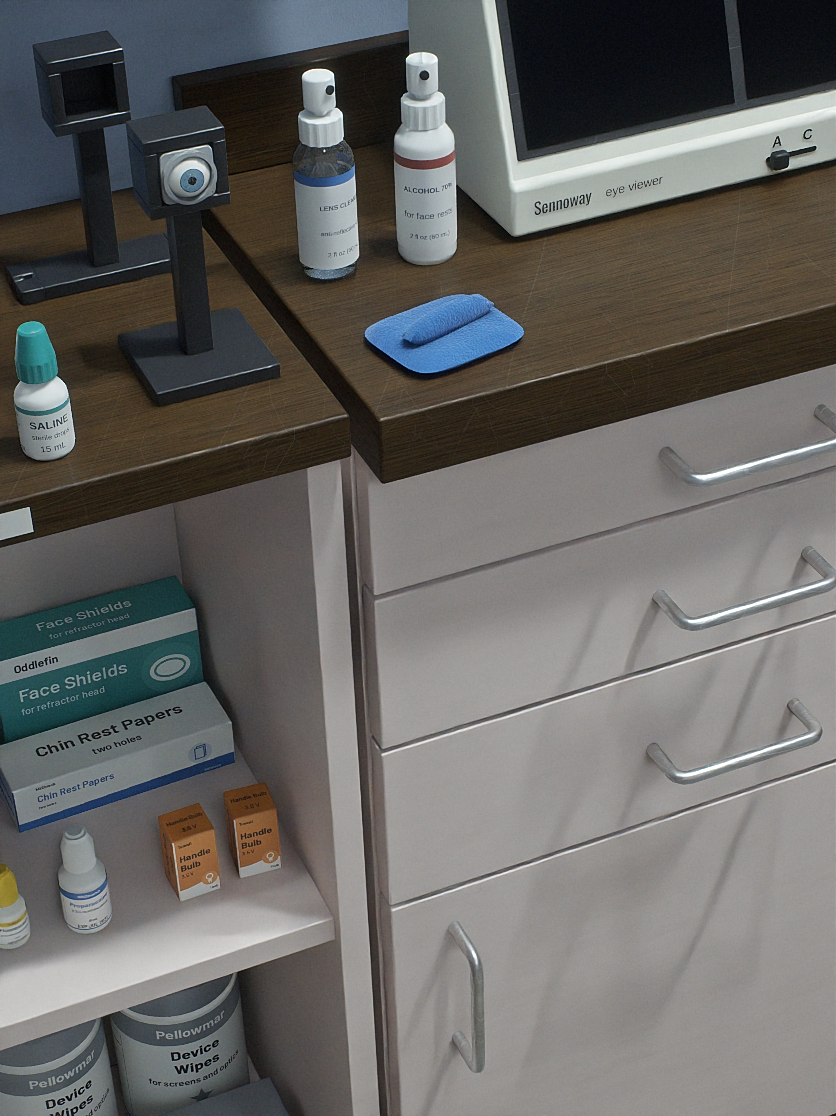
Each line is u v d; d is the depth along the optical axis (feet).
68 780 4.341
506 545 3.773
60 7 3.897
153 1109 5.074
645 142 3.906
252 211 4.020
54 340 3.657
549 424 3.571
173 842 4.100
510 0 3.732
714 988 4.705
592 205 3.905
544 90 3.798
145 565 4.578
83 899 4.070
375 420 3.440
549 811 4.186
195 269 3.470
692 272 3.784
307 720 3.943
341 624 3.723
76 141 3.681
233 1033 5.035
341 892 4.079
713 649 4.141
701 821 4.386
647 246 3.866
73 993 4.009
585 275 3.787
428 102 3.675
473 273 3.804
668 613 3.940
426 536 3.689
